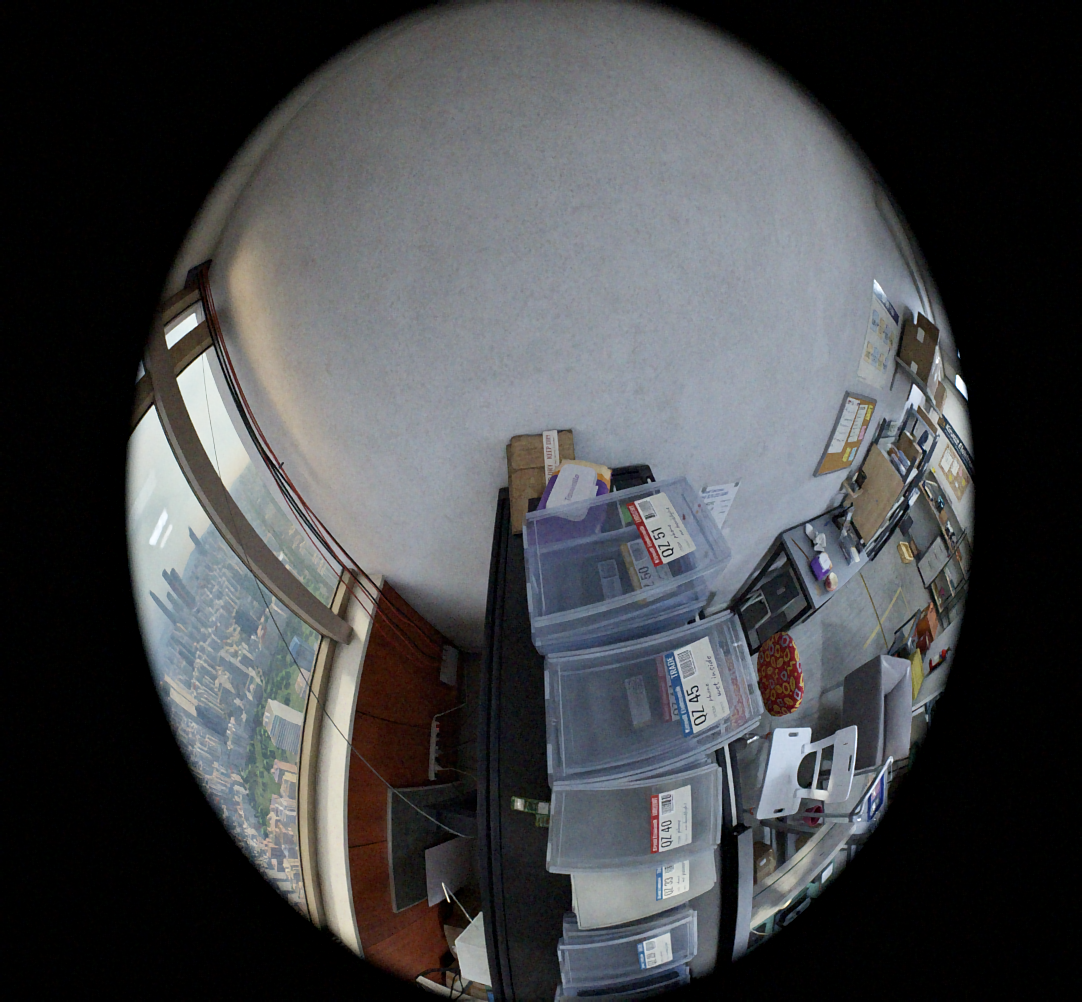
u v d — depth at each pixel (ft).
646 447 2.113
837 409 1.637
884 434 1.654
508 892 0.402
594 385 1.750
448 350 1.509
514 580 1.659
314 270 0.842
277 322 0.926
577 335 1.514
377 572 3.315
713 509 2.700
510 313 1.399
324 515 2.453
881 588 2.727
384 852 1.054
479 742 1.002
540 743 0.993
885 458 1.443
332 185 0.482
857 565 2.083
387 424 1.804
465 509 2.492
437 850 1.832
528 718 1.087
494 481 2.281
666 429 1.995
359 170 0.512
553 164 0.789
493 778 0.868
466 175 0.782
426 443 1.968
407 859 1.255
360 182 0.579
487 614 1.510
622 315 1.421
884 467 1.495
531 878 0.473
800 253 0.767
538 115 0.549
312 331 1.133
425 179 0.737
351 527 2.617
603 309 1.400
